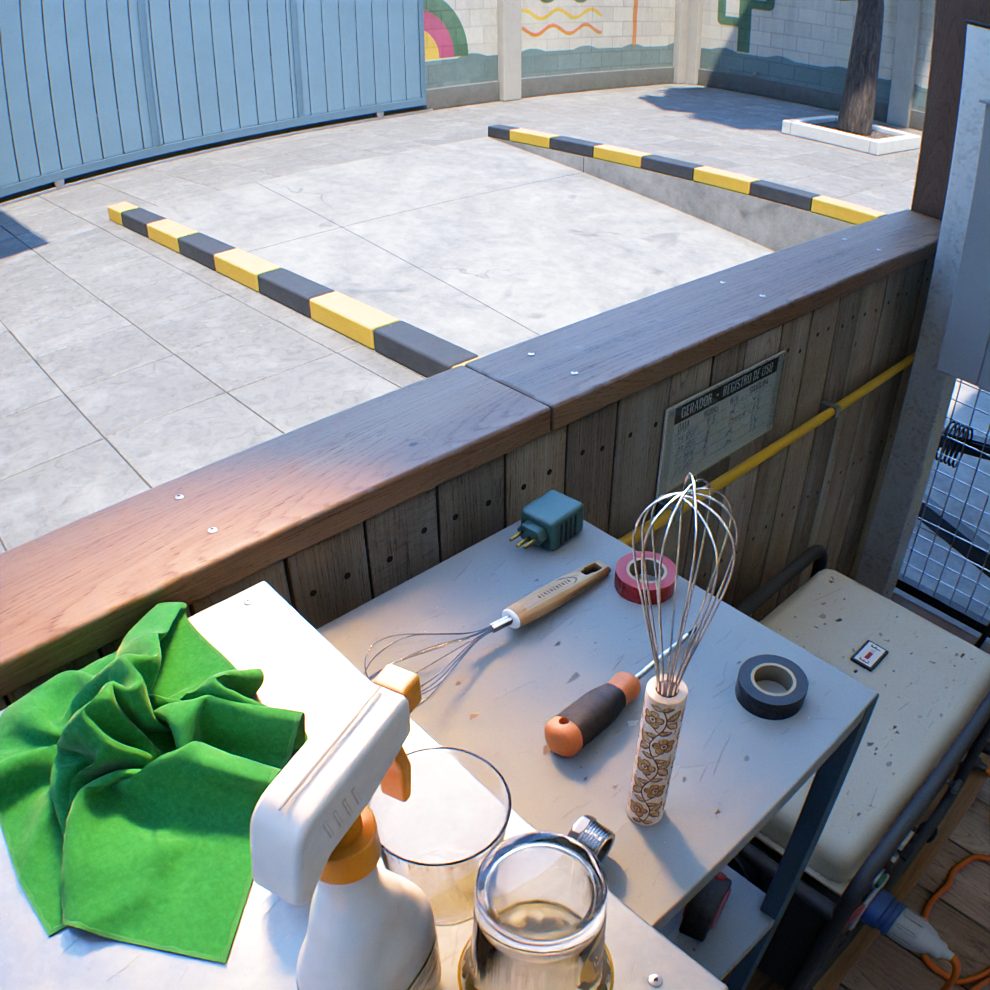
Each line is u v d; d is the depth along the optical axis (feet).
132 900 1.548
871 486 6.338
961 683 3.994
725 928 3.041
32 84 19.613
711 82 36.282
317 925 1.156
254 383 10.787
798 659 2.521
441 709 2.382
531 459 3.316
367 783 1.049
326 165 21.631
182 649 2.195
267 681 2.114
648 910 1.851
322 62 25.330
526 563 2.927
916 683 4.013
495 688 2.449
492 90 30.503
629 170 21.238
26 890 1.560
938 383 5.328
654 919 1.831
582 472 3.588
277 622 2.298
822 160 23.052
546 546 2.972
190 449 9.424
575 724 2.199
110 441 9.616
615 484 3.799
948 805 4.792
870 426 5.786
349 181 20.613
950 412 13.254
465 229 18.457
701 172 19.648
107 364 11.430
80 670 2.121
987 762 5.248
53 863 1.625
